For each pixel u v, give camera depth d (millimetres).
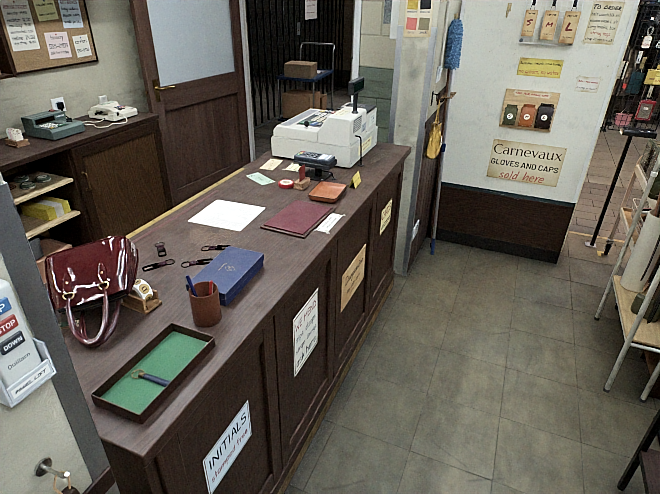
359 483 1772
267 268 1401
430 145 2612
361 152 2172
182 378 998
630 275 2351
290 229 1596
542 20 2577
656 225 2186
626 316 2189
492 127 2943
